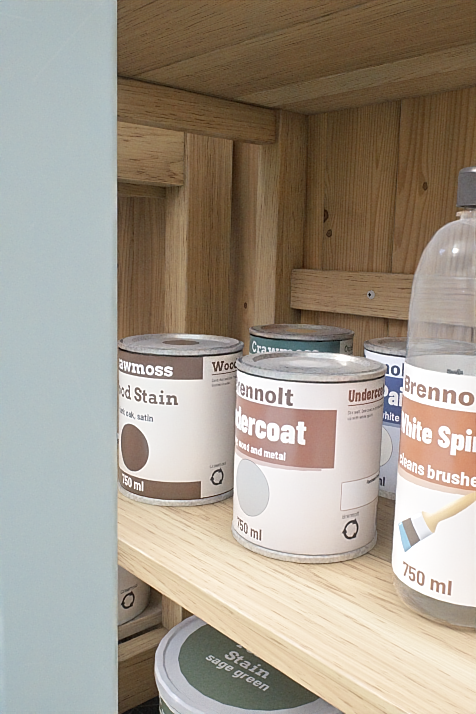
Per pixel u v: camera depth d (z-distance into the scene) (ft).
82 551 0.522
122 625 2.937
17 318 0.468
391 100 2.292
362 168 2.431
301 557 1.465
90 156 0.483
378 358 1.861
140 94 2.118
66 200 0.477
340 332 2.169
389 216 2.363
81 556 0.522
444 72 1.929
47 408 0.489
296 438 1.433
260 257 2.627
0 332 0.462
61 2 0.456
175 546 1.537
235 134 2.387
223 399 1.784
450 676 1.085
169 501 1.771
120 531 1.611
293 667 1.172
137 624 2.988
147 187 2.735
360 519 1.496
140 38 1.691
